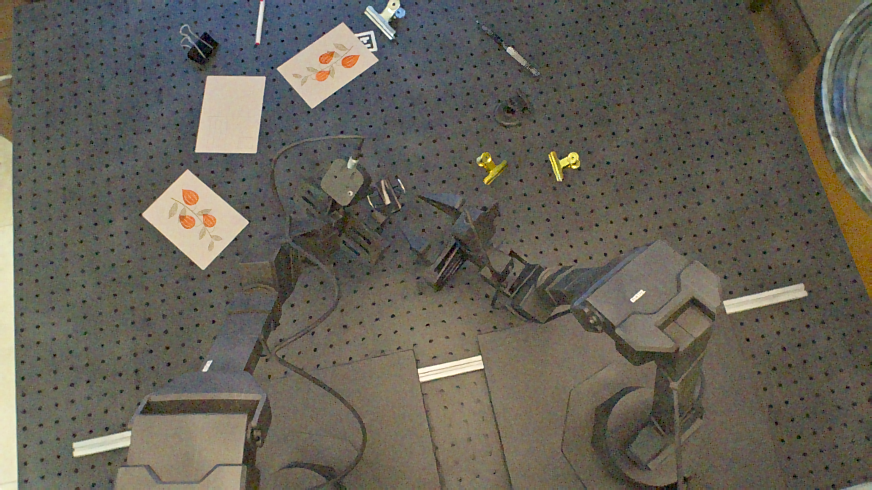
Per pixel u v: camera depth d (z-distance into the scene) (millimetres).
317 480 777
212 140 1035
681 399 614
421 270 967
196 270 970
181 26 1103
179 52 1087
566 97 1053
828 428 899
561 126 1037
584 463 848
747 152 1020
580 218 989
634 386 878
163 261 975
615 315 510
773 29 2126
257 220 993
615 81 1061
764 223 984
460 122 1047
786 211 990
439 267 869
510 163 1018
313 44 1088
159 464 450
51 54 1089
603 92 1055
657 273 521
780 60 2090
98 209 1002
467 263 969
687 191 1001
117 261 976
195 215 996
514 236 982
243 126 1042
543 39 1087
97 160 1027
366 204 1000
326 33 1095
